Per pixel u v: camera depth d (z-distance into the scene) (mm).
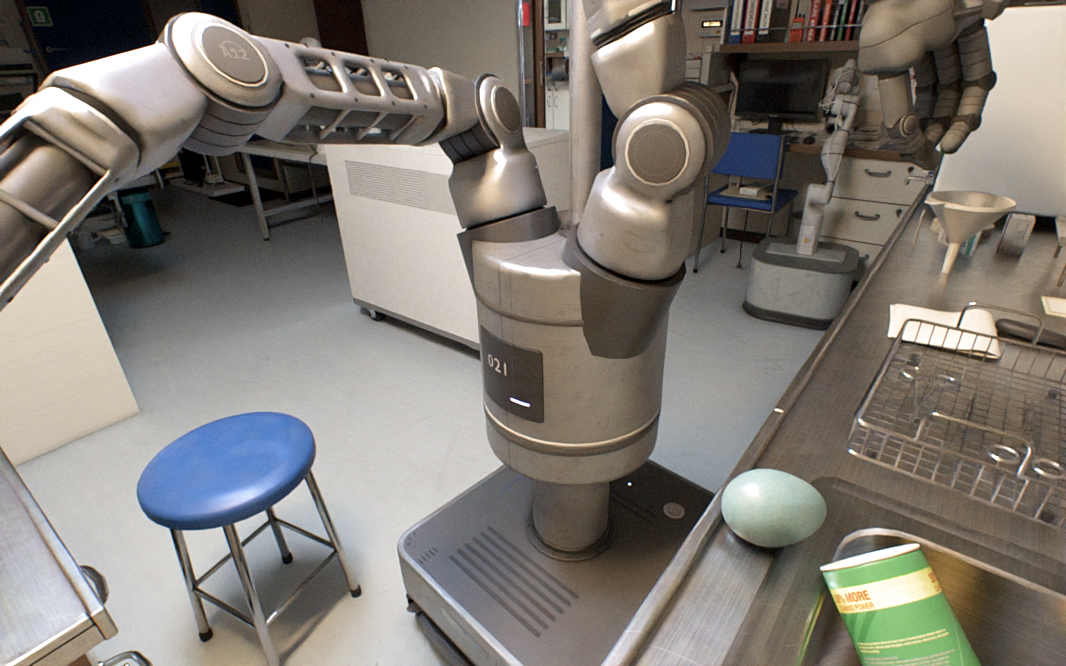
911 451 538
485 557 1196
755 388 2251
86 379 2047
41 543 596
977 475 507
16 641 496
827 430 571
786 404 593
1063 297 838
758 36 3084
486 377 999
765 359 2452
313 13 5033
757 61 3288
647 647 371
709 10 3490
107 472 1906
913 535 445
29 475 1904
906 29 733
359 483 1821
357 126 753
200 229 4565
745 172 3022
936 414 460
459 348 2623
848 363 687
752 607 392
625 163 713
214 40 540
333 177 2574
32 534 608
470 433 2041
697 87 706
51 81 444
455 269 2289
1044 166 1096
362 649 1315
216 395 2320
